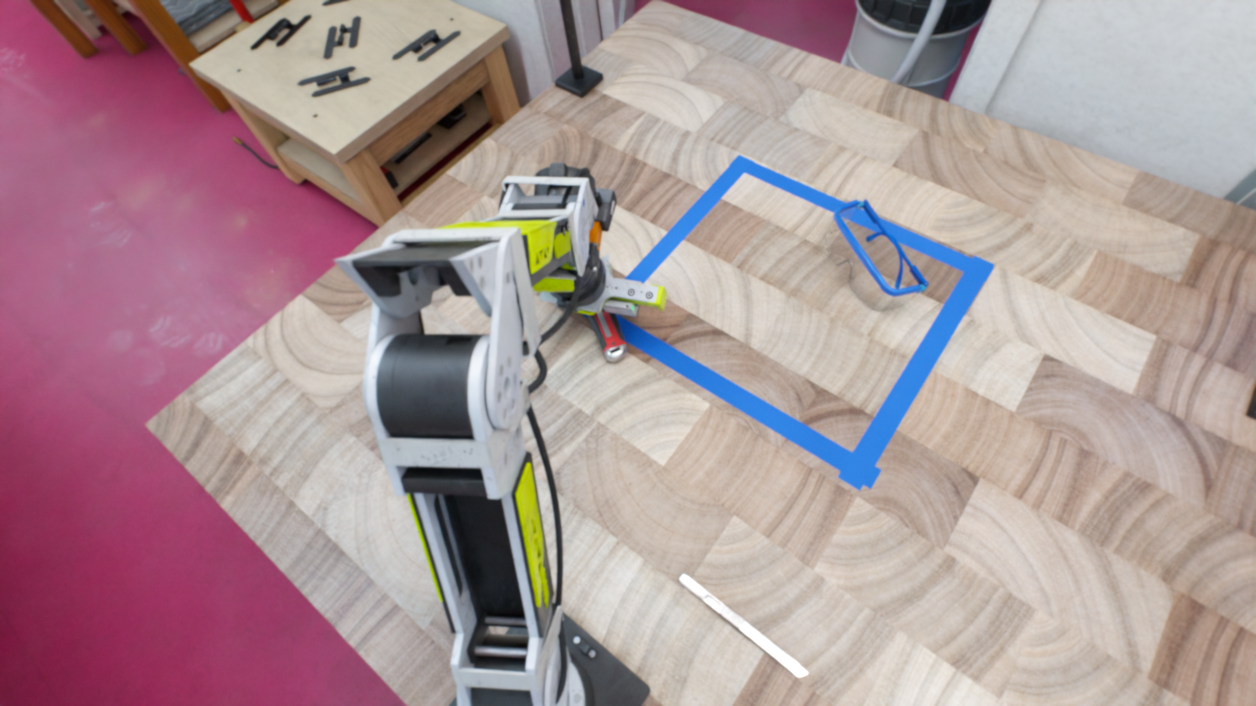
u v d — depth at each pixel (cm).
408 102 149.5
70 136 222.4
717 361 72.6
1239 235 75.9
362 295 81.9
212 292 179.0
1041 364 69.1
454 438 30.6
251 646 128.3
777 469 65.3
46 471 153.2
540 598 39.0
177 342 170.7
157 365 167.2
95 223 197.9
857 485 63.8
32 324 178.2
